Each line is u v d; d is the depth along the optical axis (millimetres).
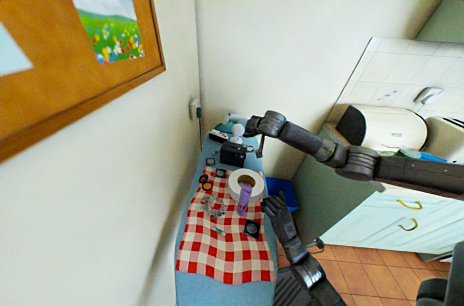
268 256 480
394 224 911
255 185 633
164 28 456
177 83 601
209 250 485
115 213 312
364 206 810
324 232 1028
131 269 387
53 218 198
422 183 361
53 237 200
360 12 734
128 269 374
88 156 241
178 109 638
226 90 1022
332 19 757
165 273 645
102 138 265
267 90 1003
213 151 879
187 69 715
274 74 938
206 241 506
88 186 245
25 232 171
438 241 1014
